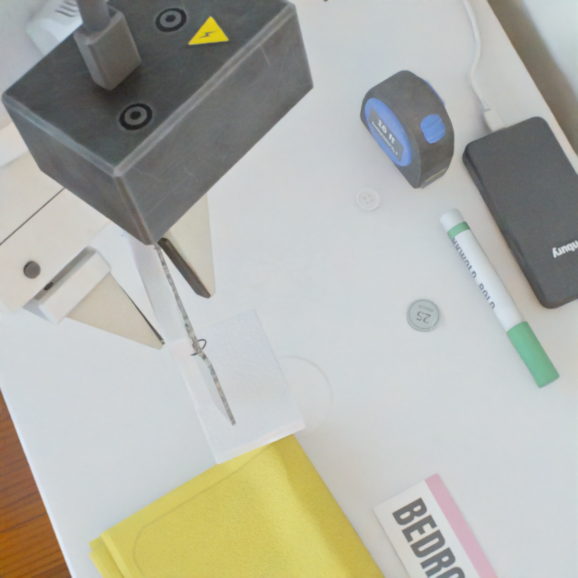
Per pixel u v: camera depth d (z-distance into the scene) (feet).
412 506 2.574
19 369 2.649
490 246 2.794
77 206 1.381
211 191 2.815
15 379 2.641
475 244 2.740
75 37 0.932
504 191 2.786
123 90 0.970
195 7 1.007
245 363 1.840
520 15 3.108
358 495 2.581
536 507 2.587
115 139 0.943
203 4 1.007
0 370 2.647
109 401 2.632
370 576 2.463
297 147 2.863
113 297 1.473
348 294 2.739
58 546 5.095
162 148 0.950
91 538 2.529
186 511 2.518
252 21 0.986
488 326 2.725
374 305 2.733
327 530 2.478
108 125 0.952
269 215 2.800
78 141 0.949
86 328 2.688
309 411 2.641
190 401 2.639
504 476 2.608
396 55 2.961
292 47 1.014
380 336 2.707
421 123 2.659
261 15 0.988
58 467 2.578
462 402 2.662
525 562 2.546
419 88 2.683
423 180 2.791
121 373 2.655
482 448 2.627
